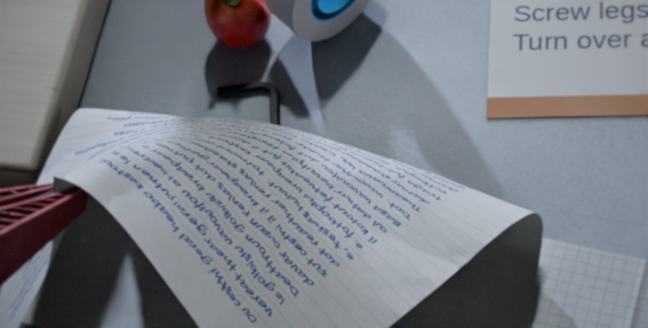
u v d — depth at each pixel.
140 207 0.504
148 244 0.495
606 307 0.635
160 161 0.530
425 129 0.691
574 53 0.696
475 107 0.692
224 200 0.533
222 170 0.547
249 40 0.710
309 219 0.552
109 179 0.506
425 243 0.573
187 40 0.736
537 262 0.645
